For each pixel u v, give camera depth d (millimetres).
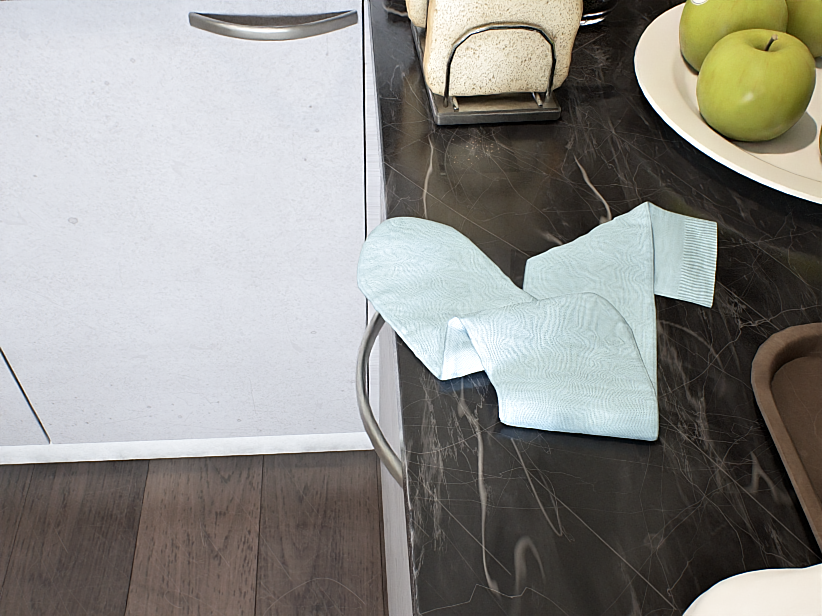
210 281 981
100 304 997
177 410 1170
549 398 367
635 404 367
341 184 886
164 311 1014
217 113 808
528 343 389
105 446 1326
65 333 1031
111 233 913
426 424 373
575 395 368
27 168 839
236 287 992
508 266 445
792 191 463
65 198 872
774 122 489
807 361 398
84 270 952
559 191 490
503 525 340
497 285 432
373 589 1223
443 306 420
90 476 1338
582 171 504
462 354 386
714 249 456
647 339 408
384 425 971
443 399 383
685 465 362
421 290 427
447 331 393
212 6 724
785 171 484
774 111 482
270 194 889
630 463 362
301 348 1086
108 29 733
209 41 749
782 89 475
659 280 438
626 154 518
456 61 511
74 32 732
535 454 364
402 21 625
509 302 418
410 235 455
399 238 453
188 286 985
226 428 1211
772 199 492
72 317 1010
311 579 1231
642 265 438
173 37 744
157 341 1055
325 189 889
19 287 965
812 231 473
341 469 1362
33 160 832
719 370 400
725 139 508
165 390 1133
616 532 339
